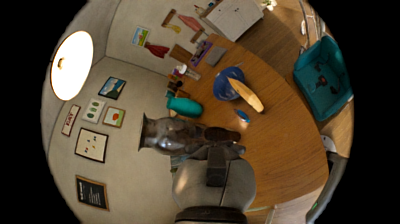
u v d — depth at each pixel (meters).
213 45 0.568
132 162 0.790
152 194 0.711
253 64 0.296
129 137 0.917
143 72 1.641
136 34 1.032
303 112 0.137
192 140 0.339
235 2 0.599
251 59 0.304
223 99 0.338
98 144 0.584
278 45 0.671
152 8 0.716
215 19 0.900
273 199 0.131
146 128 0.263
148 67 1.740
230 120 0.347
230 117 0.350
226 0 0.590
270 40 0.761
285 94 0.189
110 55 1.122
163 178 0.913
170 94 0.913
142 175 0.781
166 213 0.635
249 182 0.061
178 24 1.123
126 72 1.331
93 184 0.319
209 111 0.459
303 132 0.129
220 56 0.458
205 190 0.053
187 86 0.742
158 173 0.914
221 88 0.385
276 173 0.162
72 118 0.380
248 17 0.808
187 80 0.774
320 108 0.150
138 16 0.752
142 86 1.451
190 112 0.453
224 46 0.463
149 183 0.774
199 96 0.562
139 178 0.738
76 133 0.395
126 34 0.947
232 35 1.149
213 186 0.055
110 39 0.845
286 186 0.120
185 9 0.883
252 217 0.492
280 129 0.191
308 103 0.246
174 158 0.651
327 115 0.103
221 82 0.380
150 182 0.789
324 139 0.214
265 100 0.245
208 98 0.487
